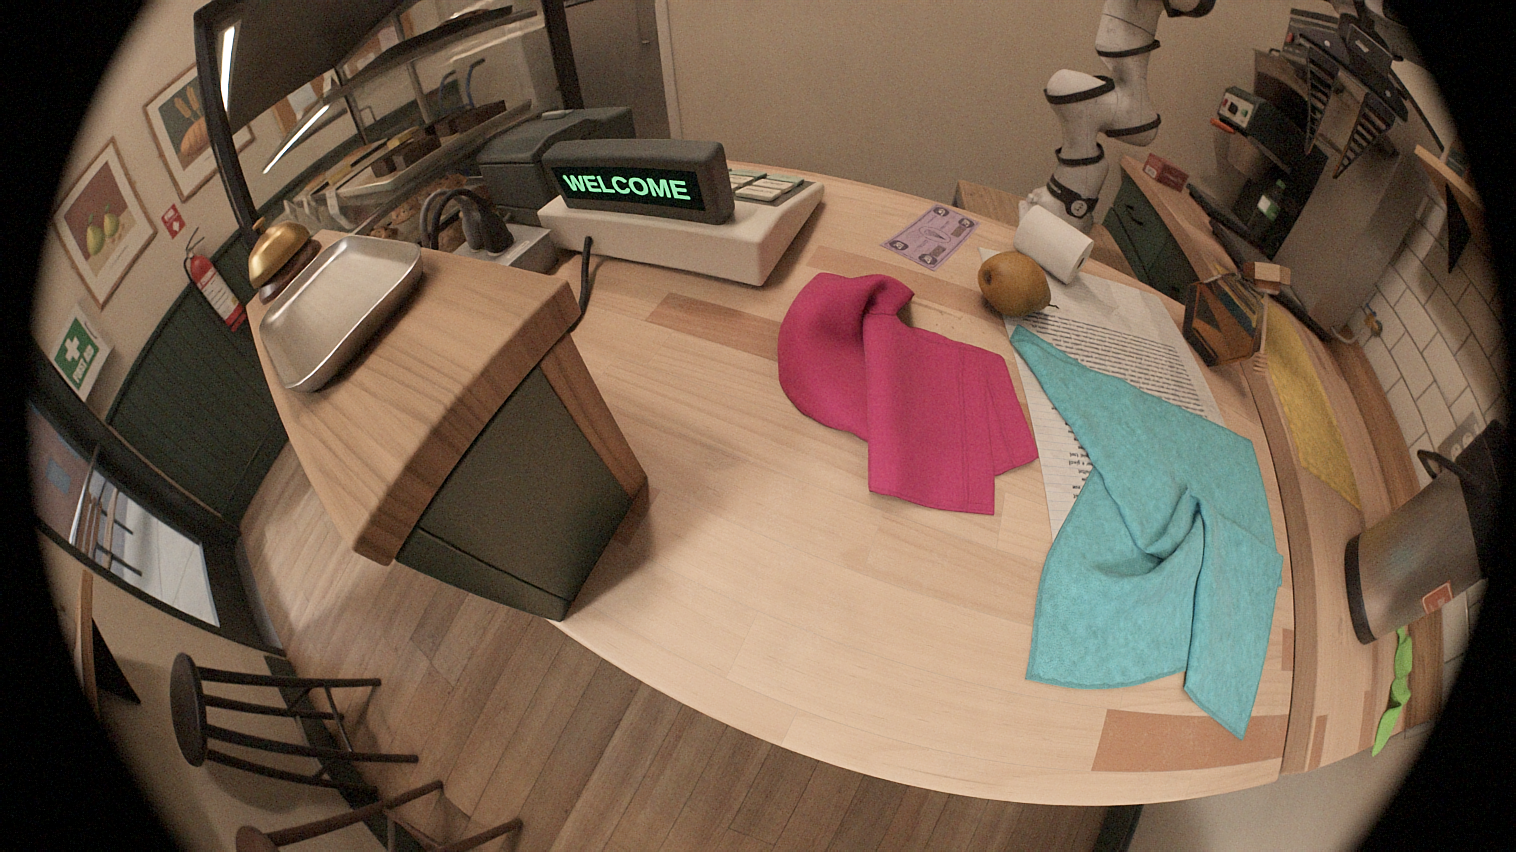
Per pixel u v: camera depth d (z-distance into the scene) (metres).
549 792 0.685
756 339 0.335
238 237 0.761
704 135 1.527
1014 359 0.322
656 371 0.317
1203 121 0.612
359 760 0.460
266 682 0.348
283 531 1.017
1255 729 0.098
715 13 1.068
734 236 0.329
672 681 0.190
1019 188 1.178
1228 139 0.586
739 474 0.265
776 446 0.277
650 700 0.877
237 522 0.962
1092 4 0.570
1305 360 0.338
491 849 0.527
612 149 0.299
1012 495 0.250
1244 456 0.246
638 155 0.290
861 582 0.223
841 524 0.244
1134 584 0.182
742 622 0.211
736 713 0.180
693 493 0.258
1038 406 0.292
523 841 0.571
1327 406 0.274
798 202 0.386
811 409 0.284
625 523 0.245
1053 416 0.286
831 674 0.192
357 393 0.113
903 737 0.168
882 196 0.491
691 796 0.723
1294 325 0.407
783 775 0.763
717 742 0.817
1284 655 0.123
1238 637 0.152
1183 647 0.164
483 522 0.135
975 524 0.240
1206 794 0.086
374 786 0.530
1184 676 0.152
